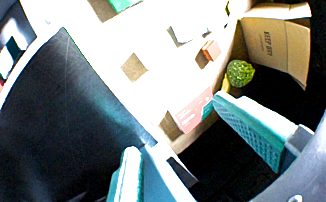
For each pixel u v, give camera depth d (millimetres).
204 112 431
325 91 1329
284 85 2690
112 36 271
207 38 376
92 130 112
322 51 1563
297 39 204
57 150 102
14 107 68
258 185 1481
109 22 256
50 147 97
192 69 393
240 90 552
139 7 268
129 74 322
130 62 312
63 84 88
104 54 279
